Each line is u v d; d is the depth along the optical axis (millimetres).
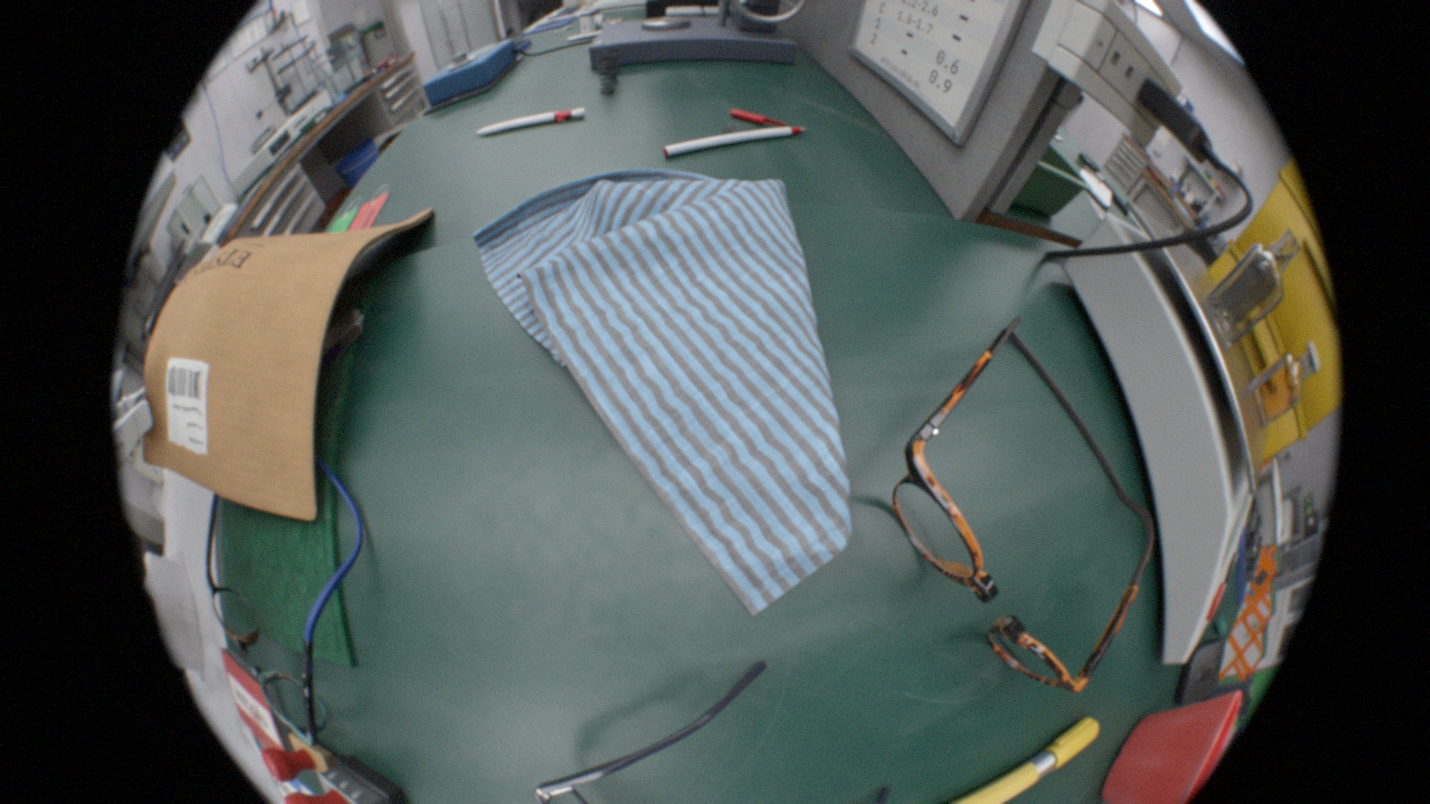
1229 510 64
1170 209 910
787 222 180
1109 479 151
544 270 145
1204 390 95
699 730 102
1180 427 114
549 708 100
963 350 179
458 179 257
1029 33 106
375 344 159
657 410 141
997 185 217
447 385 152
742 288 165
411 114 2118
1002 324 190
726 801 87
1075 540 136
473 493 133
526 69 407
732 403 142
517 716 96
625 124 293
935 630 121
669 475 137
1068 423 165
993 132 186
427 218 233
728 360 150
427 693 92
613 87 331
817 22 381
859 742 100
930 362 173
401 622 104
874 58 286
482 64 331
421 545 120
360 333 155
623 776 90
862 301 186
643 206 174
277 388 92
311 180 996
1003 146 182
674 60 390
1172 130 57
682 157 266
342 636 88
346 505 120
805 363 151
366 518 120
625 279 162
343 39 539
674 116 302
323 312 112
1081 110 2336
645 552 131
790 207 215
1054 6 62
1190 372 105
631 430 141
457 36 1668
